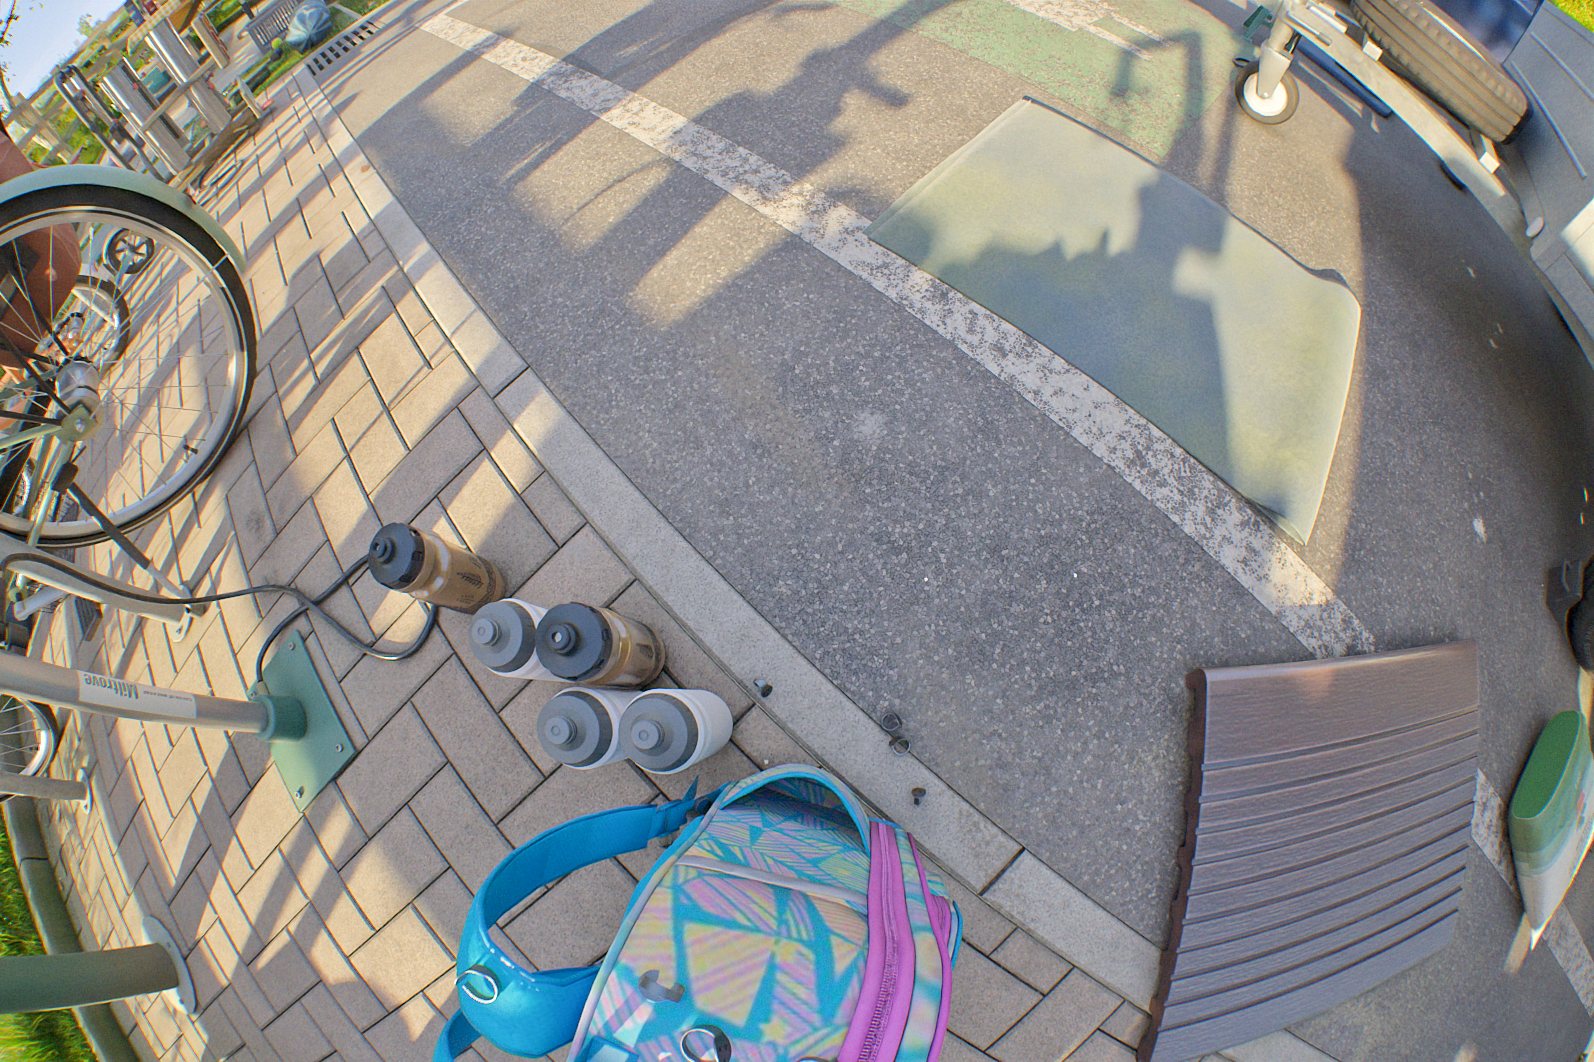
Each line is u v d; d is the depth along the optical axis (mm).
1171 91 1045
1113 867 489
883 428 712
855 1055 160
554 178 943
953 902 372
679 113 1002
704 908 218
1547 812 282
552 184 935
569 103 1053
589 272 837
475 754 562
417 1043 379
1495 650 508
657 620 628
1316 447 647
